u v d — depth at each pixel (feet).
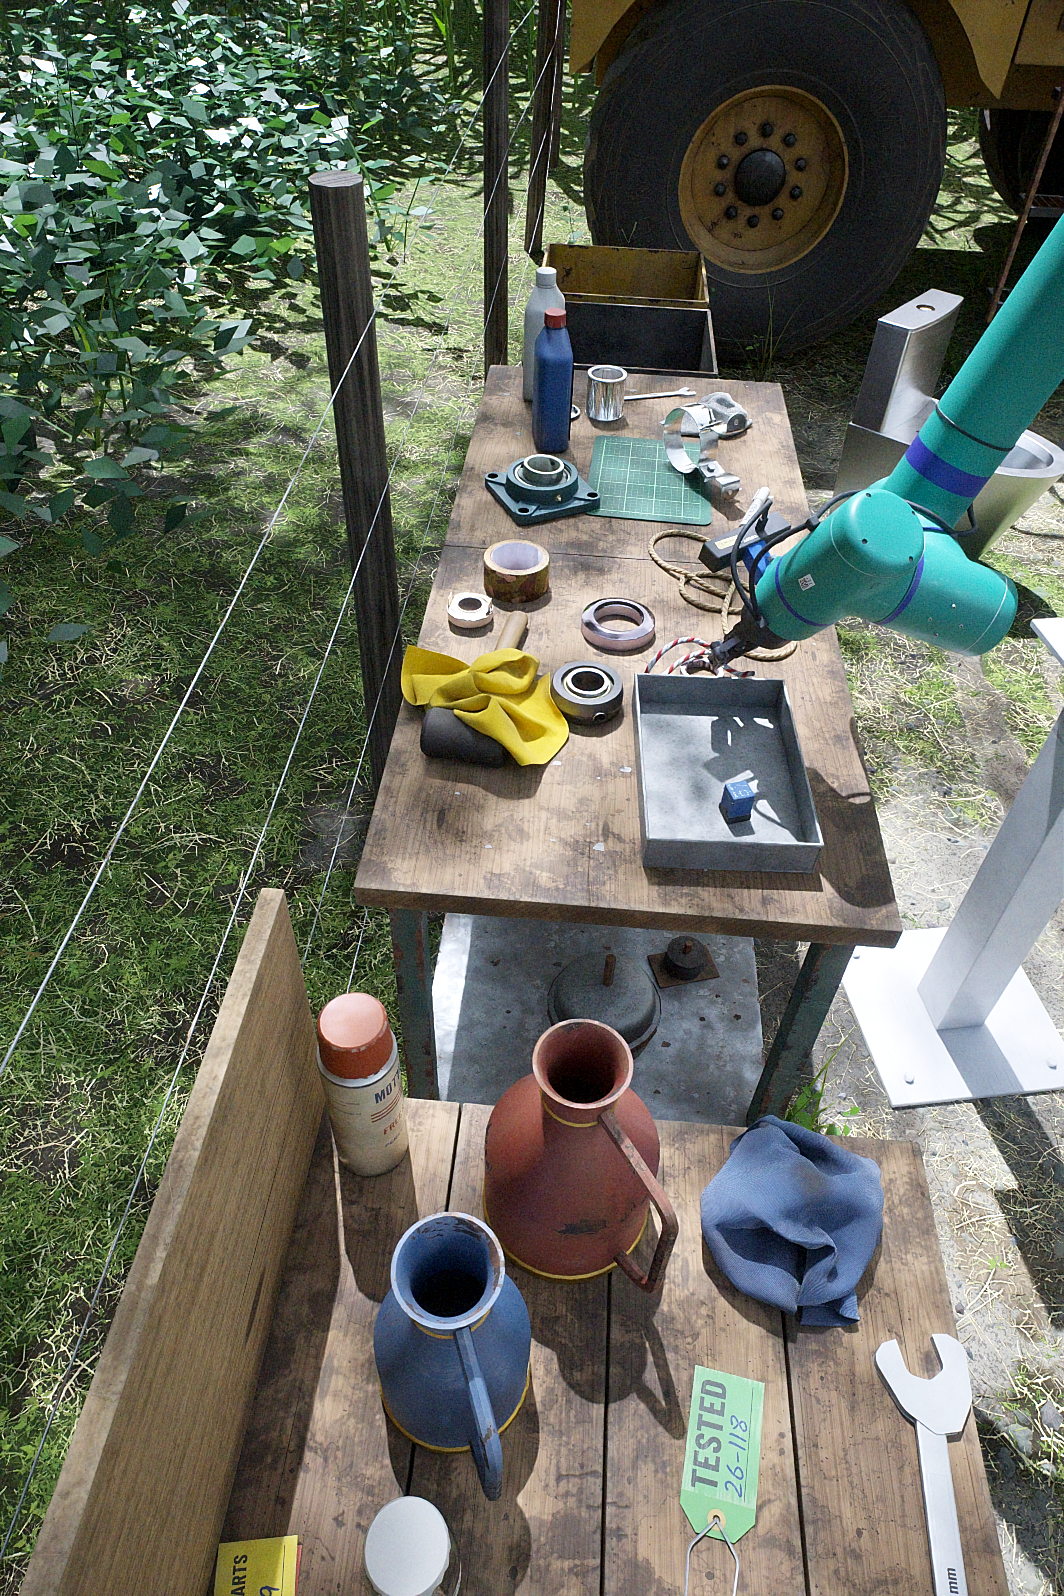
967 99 14.102
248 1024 2.295
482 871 3.865
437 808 4.091
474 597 4.987
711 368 9.407
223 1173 2.197
